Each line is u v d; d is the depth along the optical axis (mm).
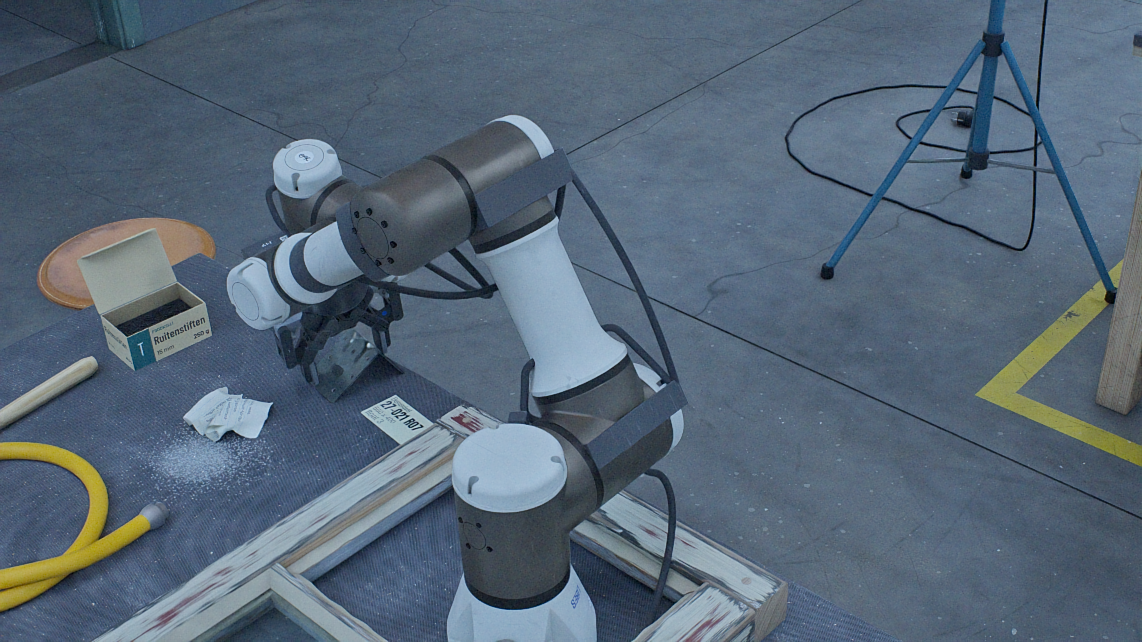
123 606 1292
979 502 2655
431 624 1261
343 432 1496
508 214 1142
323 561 1298
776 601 1225
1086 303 3197
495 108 4155
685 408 2929
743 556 1319
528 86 4275
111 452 1481
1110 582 2467
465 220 1122
